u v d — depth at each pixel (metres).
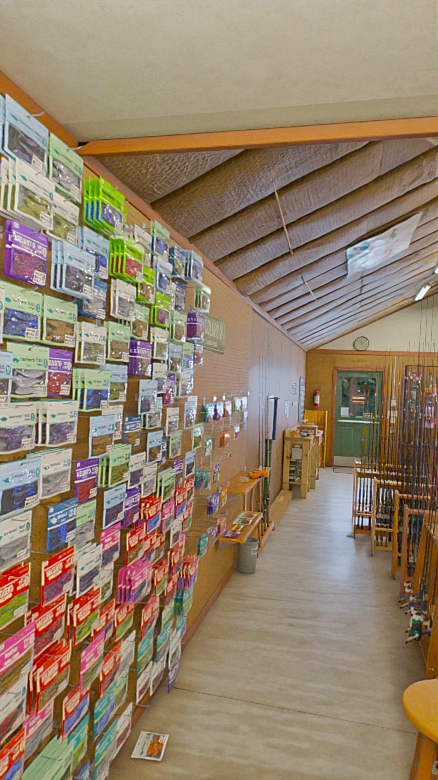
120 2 1.158
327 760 2.429
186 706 2.780
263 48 1.291
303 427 8.911
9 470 1.394
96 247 1.820
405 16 1.162
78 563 1.760
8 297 1.385
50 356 1.603
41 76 1.456
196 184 2.466
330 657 3.353
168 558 2.751
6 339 1.517
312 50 1.291
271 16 1.179
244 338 4.816
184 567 2.995
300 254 4.249
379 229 4.535
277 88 1.460
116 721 2.128
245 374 4.939
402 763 2.434
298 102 1.526
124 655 2.211
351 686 3.038
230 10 1.166
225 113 1.606
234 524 4.469
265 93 1.487
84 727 1.915
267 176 2.665
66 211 1.649
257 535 5.558
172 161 2.186
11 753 1.481
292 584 4.557
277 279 4.738
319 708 2.817
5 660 1.395
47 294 1.707
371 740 2.582
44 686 1.583
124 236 1.928
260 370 5.890
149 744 2.451
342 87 1.442
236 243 3.445
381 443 5.548
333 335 10.672
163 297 2.472
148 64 1.377
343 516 7.080
